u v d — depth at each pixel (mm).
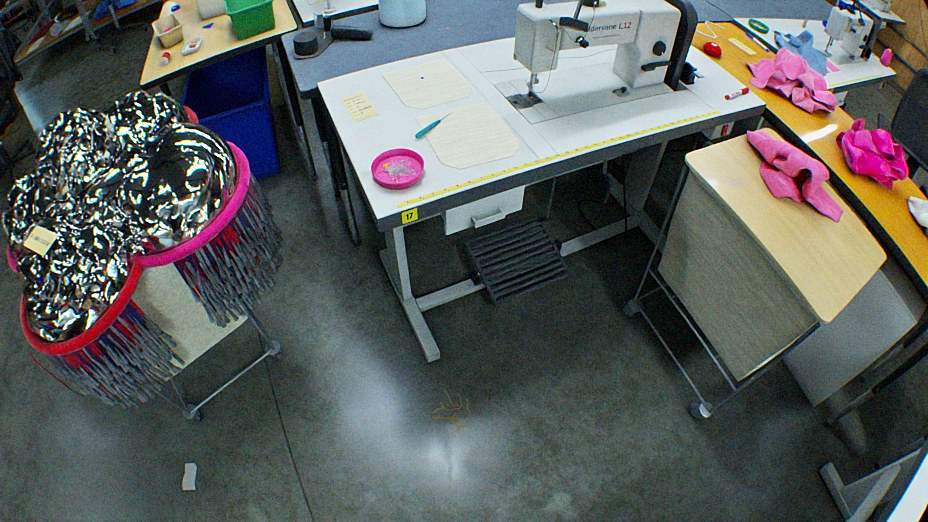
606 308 1614
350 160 962
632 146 1019
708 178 996
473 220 969
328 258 1768
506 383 1457
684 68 1137
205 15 1572
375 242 1811
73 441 1258
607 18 930
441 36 1342
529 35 927
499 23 1403
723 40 1440
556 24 897
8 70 1775
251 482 1247
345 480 1267
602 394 1419
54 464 1187
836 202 959
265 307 1636
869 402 1271
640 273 1702
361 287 1686
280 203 1952
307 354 1524
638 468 1260
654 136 1026
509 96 1096
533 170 940
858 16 1345
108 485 1179
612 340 1536
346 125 1036
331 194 1975
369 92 1118
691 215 1116
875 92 2911
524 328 1576
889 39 3021
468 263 1744
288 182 2031
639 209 1817
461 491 1249
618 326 1568
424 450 1328
